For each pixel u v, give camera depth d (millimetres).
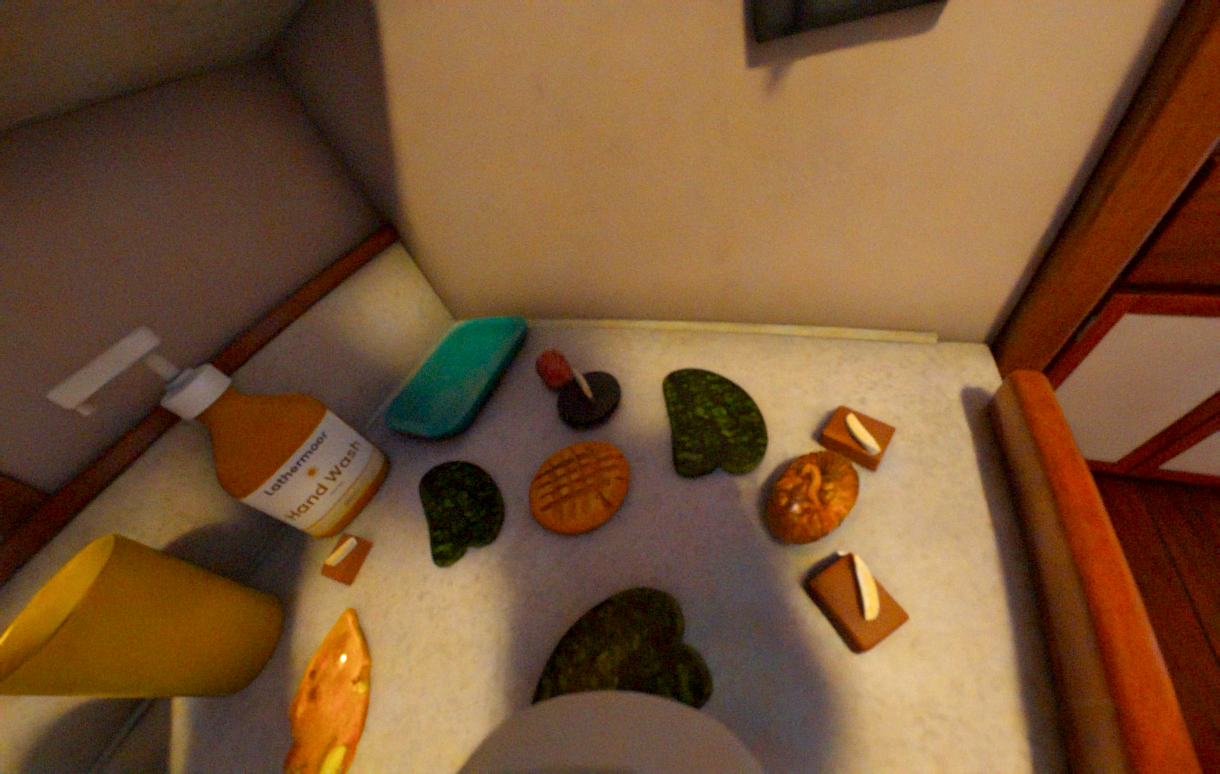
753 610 135
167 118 174
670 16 132
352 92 215
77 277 153
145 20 117
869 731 98
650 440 210
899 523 137
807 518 135
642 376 248
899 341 197
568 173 211
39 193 136
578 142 193
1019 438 123
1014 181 124
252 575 230
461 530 198
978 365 170
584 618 147
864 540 138
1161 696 62
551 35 153
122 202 164
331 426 218
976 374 168
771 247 198
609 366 265
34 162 133
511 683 141
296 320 252
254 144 217
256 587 221
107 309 166
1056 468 105
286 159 236
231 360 214
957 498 134
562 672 134
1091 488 96
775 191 173
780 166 163
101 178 155
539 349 309
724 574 148
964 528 126
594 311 301
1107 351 475
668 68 148
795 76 132
